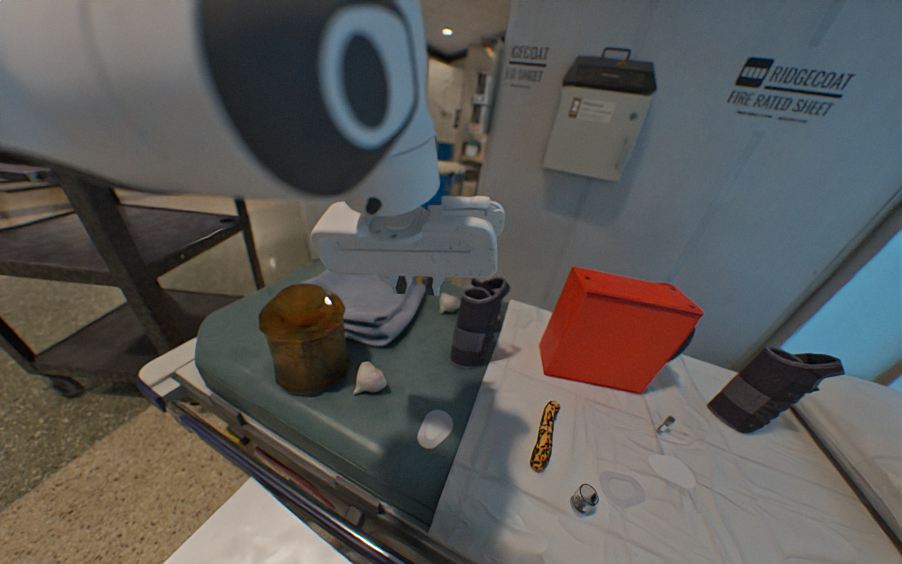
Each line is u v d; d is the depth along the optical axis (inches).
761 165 42.08
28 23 3.13
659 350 21.63
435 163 8.39
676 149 45.64
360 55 3.65
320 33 2.99
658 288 21.91
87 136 3.79
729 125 41.61
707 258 50.68
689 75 40.99
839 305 41.94
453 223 9.56
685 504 16.61
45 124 3.77
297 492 18.83
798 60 35.80
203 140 3.22
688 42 39.43
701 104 41.89
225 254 85.05
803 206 42.09
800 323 47.05
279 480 19.29
